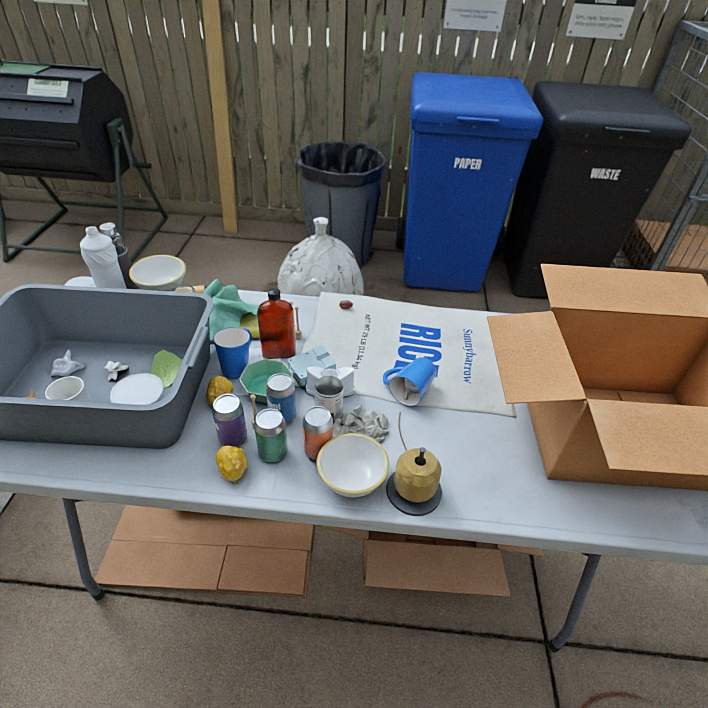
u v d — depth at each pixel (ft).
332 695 4.656
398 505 3.402
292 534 5.780
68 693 4.584
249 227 11.189
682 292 3.917
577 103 7.446
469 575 4.628
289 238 10.899
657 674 4.895
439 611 5.250
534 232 8.480
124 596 5.238
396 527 3.374
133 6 8.883
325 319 4.909
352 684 4.728
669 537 3.336
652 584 5.555
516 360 3.441
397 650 4.959
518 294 9.477
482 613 5.253
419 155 7.685
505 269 10.315
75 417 3.411
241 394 4.136
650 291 3.913
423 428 3.947
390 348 4.638
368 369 4.417
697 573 5.670
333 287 7.967
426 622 5.164
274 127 10.060
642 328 3.868
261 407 4.041
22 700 4.530
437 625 5.147
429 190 8.090
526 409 4.143
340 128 9.957
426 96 7.449
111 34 9.211
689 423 2.971
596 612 5.307
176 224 11.156
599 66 8.848
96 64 9.577
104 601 5.189
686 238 9.697
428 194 8.143
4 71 8.272
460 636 5.078
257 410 4.016
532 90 9.197
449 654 4.951
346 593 5.348
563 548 3.359
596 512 3.454
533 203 8.395
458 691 4.721
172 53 9.330
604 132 7.112
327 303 5.115
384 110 9.658
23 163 8.719
